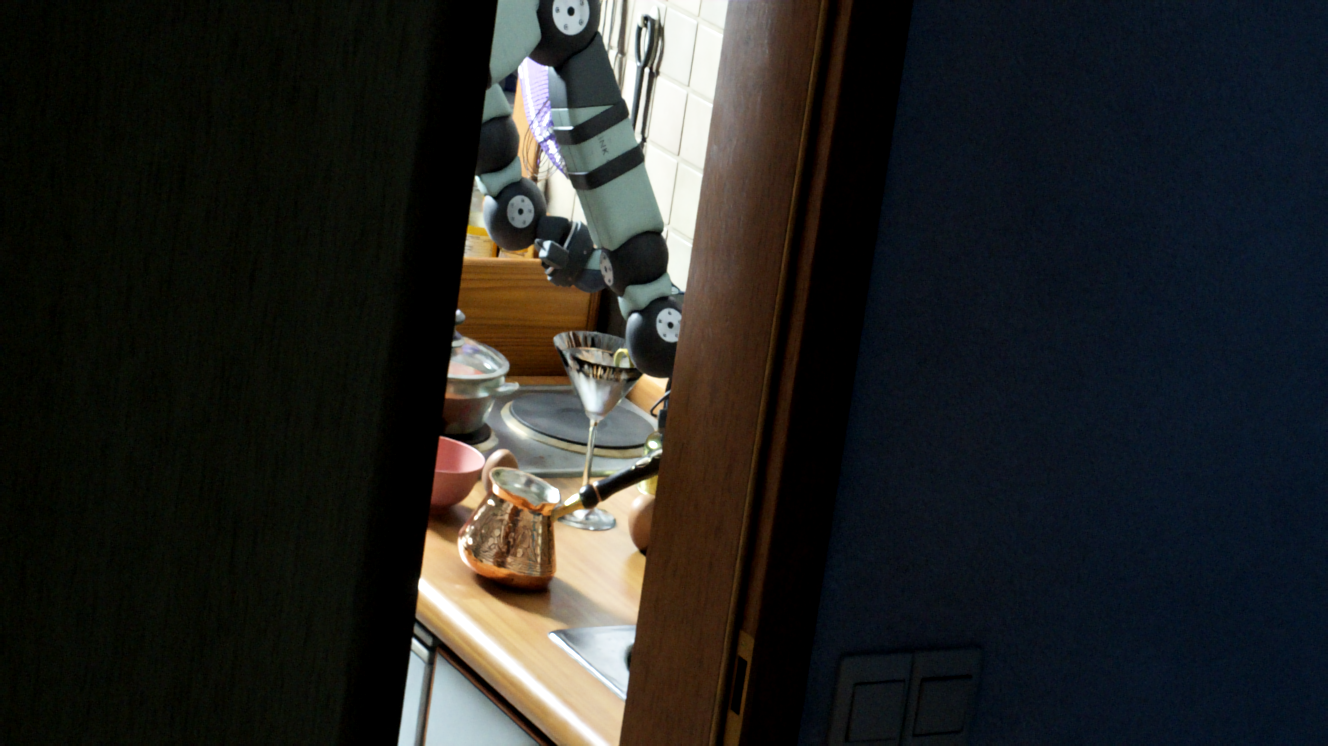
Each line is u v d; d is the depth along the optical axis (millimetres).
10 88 1670
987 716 2814
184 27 1501
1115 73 2729
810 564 2642
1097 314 2780
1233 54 2801
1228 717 2988
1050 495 2797
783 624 2640
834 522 2666
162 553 1508
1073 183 2730
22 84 1657
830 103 2558
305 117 1399
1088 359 2786
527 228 3547
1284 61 2838
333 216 1376
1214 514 2917
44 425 1625
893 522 2702
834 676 2704
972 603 2774
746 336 2626
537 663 3247
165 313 1511
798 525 2626
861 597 2701
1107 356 2798
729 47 2655
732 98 2650
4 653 1661
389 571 1378
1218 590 2942
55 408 1614
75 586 1589
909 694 2749
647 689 2734
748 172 2629
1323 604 3026
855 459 2664
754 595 2628
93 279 1579
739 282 2636
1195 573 2920
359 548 1352
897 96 2584
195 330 1484
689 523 2688
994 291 2708
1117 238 2773
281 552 1409
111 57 1567
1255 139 2840
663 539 2719
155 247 1522
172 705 1496
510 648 3270
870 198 2591
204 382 1475
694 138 4066
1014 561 2791
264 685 1420
